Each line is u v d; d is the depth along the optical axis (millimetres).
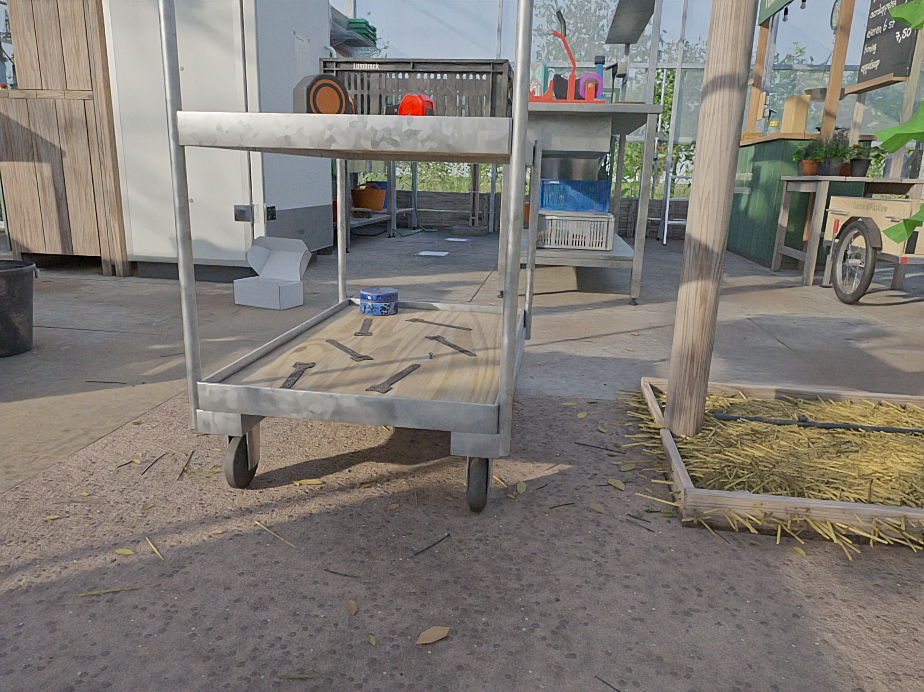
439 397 1105
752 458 1252
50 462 1282
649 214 6678
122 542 1010
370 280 3552
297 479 1234
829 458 1247
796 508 1069
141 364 1921
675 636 839
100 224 3357
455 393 1128
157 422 1487
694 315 1299
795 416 1476
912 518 1049
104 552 983
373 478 1249
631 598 913
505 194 3034
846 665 799
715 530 1101
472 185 6612
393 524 1086
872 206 3183
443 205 6950
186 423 1486
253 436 1188
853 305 3264
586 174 4546
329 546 1017
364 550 1009
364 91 1404
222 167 3171
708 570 986
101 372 1835
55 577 919
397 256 4617
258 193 3182
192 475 1237
